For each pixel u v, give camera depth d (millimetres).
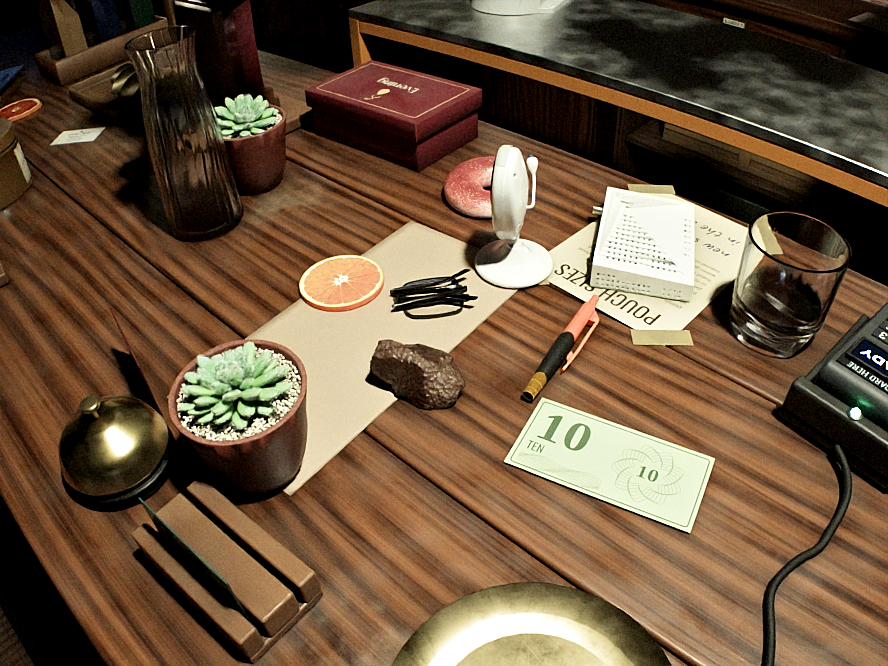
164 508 416
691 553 412
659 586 397
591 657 364
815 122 827
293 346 565
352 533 435
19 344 583
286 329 581
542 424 493
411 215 704
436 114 741
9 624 1297
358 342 565
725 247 644
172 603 398
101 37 1109
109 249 688
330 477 468
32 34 4724
